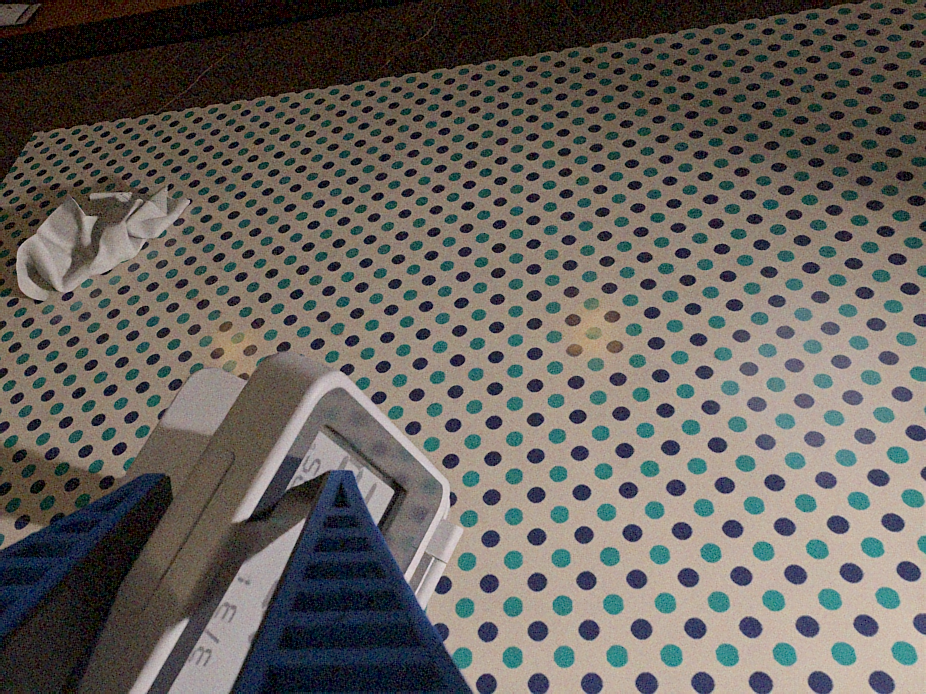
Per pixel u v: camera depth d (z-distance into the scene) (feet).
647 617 1.218
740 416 1.404
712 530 1.284
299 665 0.284
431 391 1.582
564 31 2.333
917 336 1.434
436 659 0.284
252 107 2.417
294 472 0.430
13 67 4.912
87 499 1.587
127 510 0.423
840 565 1.208
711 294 1.592
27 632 0.318
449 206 1.932
